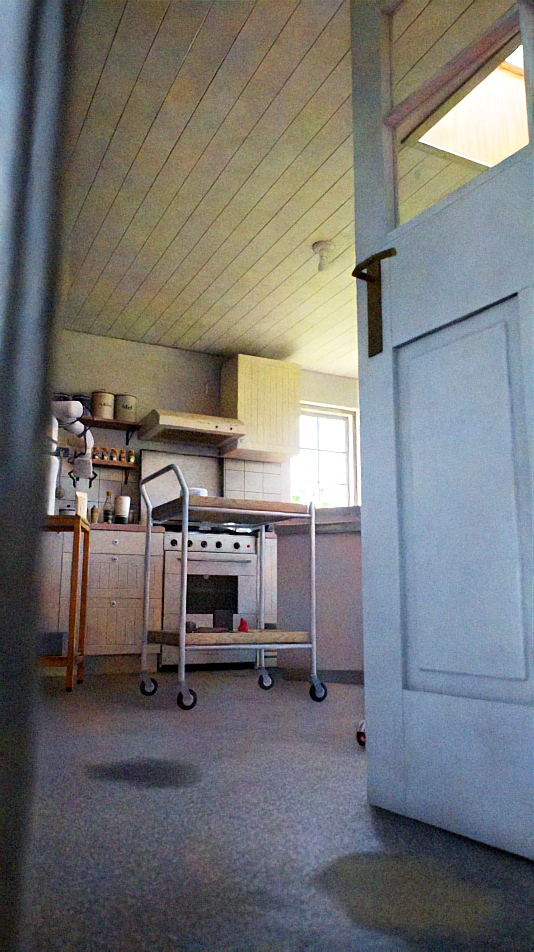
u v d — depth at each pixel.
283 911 0.866
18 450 0.188
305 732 2.125
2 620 0.179
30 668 0.208
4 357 0.190
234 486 5.171
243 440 4.882
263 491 5.270
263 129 2.795
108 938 0.794
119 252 3.762
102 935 0.801
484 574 1.153
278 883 0.954
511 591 1.105
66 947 0.773
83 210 3.366
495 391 1.171
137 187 3.181
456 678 1.189
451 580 1.211
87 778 1.543
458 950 0.768
